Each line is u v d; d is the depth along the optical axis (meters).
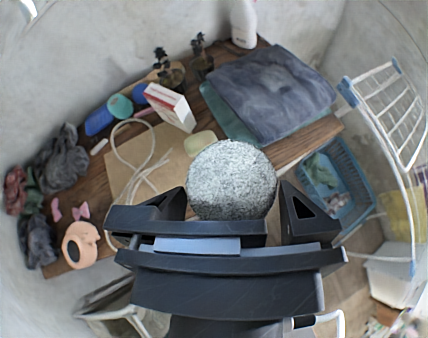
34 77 0.283
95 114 0.530
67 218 0.470
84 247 0.385
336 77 0.910
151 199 0.114
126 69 0.480
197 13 0.407
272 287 0.055
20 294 0.198
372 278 0.808
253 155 0.112
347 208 1.100
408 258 0.274
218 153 0.114
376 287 0.741
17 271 0.290
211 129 0.461
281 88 0.346
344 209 1.103
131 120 0.502
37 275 0.410
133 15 0.327
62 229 0.464
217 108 0.457
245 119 0.348
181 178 0.439
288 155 0.416
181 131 0.468
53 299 0.409
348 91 0.377
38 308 0.266
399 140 0.627
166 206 0.103
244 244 0.078
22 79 0.248
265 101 0.341
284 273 0.058
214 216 0.109
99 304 0.630
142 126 0.495
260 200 0.106
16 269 0.290
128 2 0.283
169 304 0.056
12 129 0.335
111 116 0.521
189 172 0.130
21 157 0.456
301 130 0.425
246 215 0.107
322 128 0.418
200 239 0.075
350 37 0.598
